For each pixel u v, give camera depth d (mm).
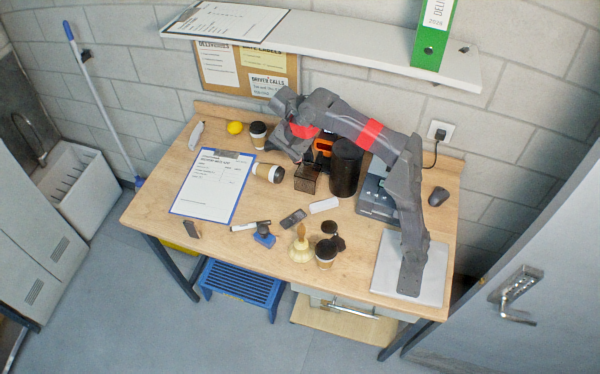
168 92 1470
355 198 1216
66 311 1781
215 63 1245
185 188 1231
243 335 1770
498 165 1216
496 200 1356
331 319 1629
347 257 1078
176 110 1548
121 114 1704
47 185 1951
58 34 1362
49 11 1258
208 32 906
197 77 1352
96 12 1210
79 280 1914
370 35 905
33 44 1464
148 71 1402
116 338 1714
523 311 901
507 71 931
